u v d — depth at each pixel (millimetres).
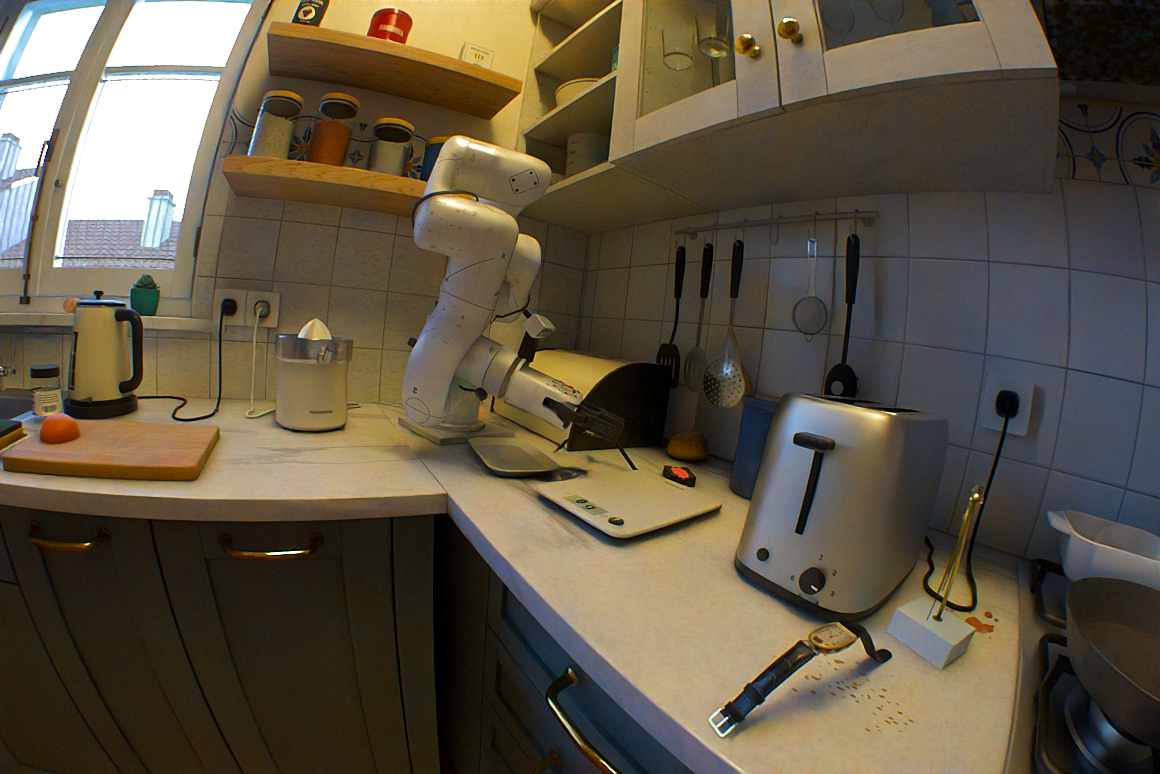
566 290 1314
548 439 905
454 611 641
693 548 448
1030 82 166
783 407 369
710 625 303
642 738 281
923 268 525
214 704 405
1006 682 153
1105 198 211
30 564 240
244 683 442
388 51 726
